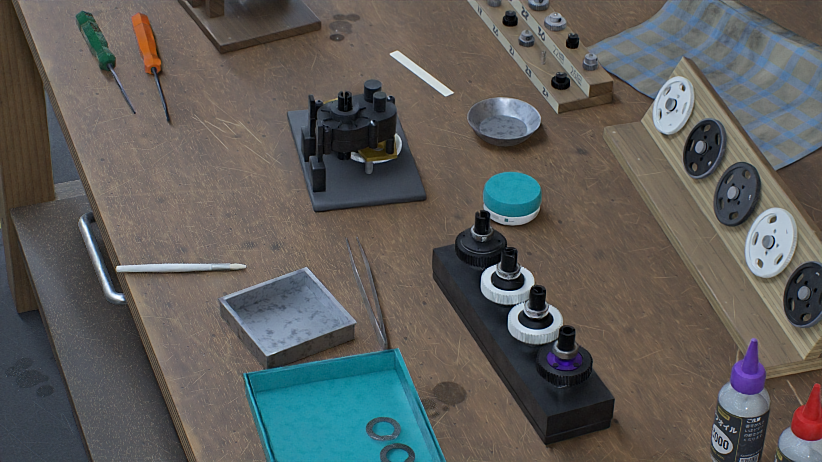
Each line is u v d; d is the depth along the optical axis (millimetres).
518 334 1217
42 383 2360
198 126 1450
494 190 1364
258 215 1368
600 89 1476
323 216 1369
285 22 1550
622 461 1187
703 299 1309
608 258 1341
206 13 1556
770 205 1310
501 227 1365
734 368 1150
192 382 1232
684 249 1335
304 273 1302
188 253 1333
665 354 1265
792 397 1236
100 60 1497
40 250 2300
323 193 1380
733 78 1515
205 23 1546
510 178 1376
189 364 1245
